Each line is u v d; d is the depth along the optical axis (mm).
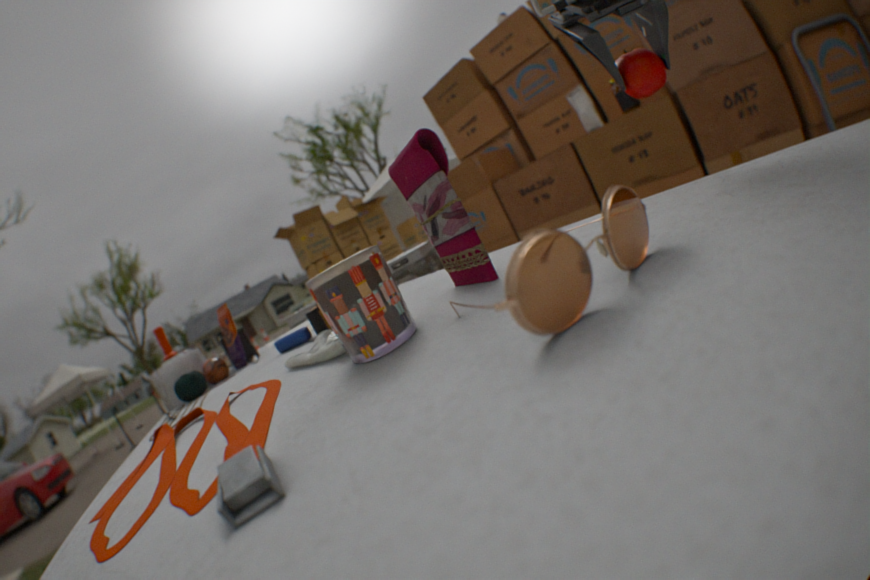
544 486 71
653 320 110
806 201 71
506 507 71
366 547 76
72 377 4659
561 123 1523
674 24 586
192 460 219
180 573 73
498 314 232
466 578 53
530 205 1510
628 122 957
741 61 454
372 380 232
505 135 1849
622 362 101
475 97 1852
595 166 1164
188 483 172
